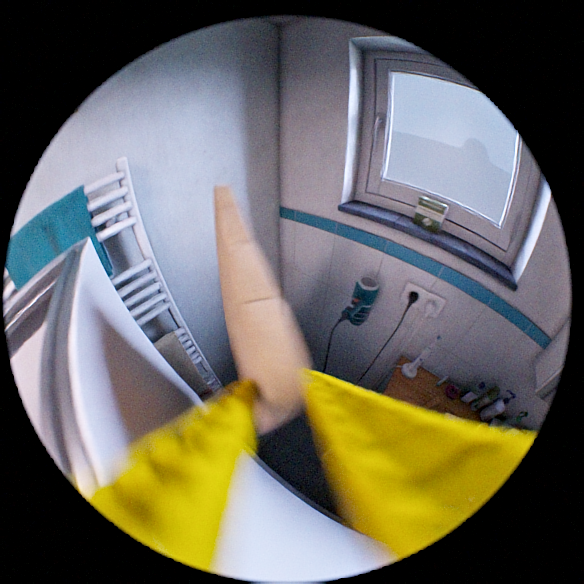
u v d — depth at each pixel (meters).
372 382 0.993
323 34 0.212
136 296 0.442
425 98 0.290
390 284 0.650
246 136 0.525
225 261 0.125
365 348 0.904
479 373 0.497
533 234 0.222
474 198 0.386
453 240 0.454
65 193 0.211
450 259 0.459
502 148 0.207
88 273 0.155
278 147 0.643
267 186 0.714
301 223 0.790
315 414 0.061
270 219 0.819
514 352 0.356
